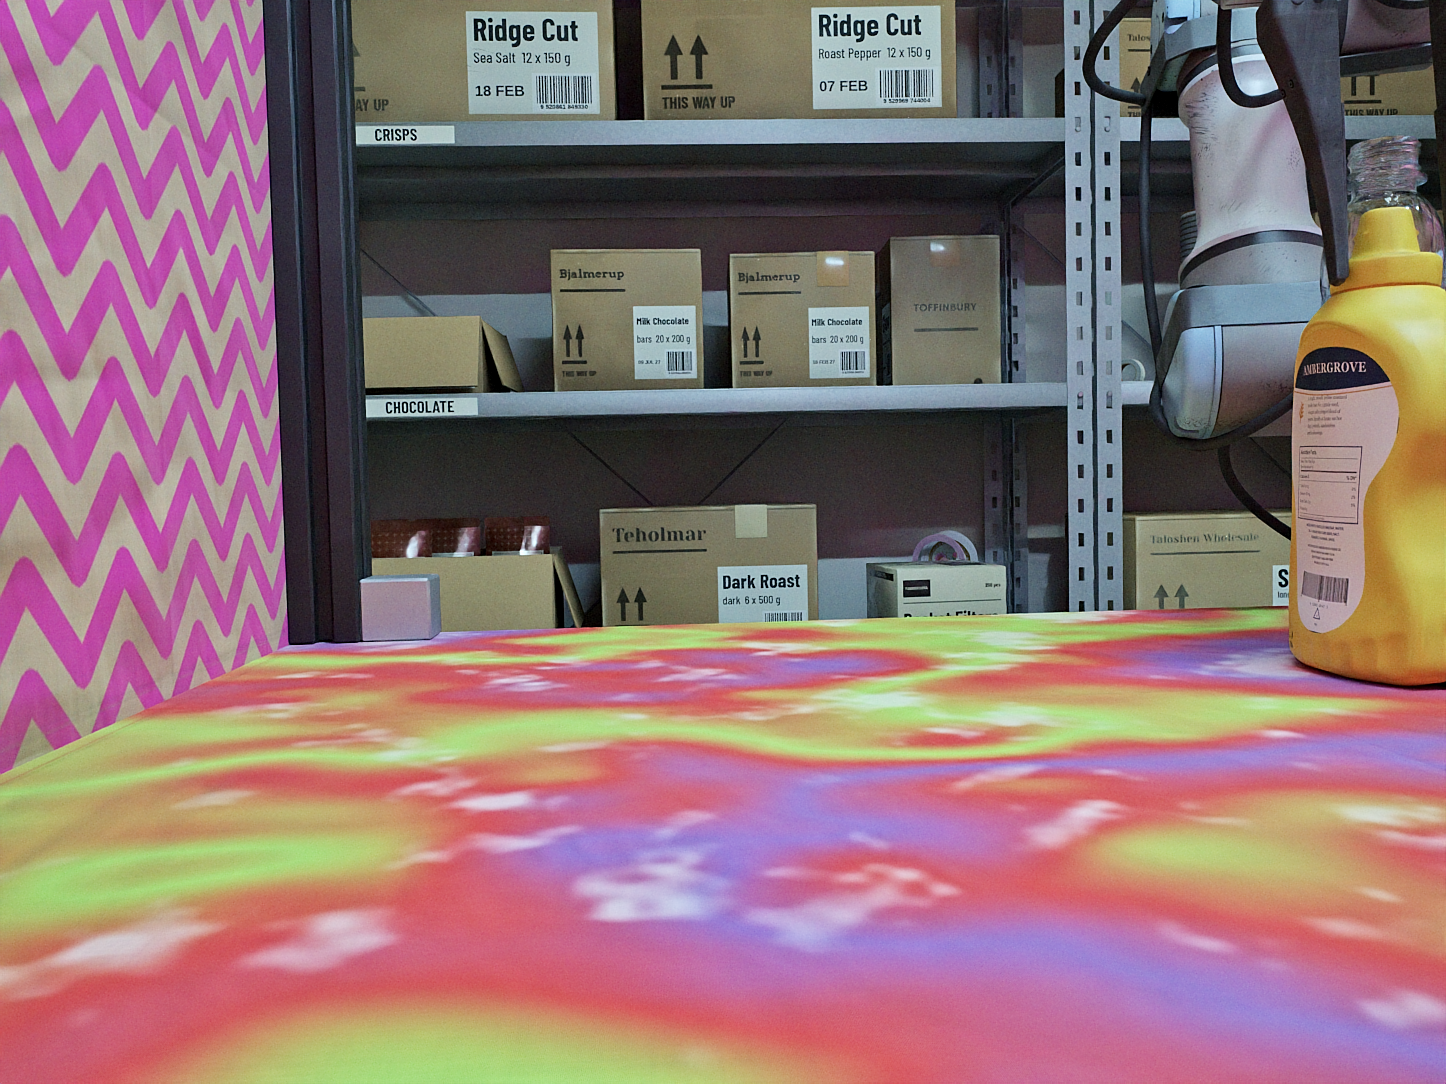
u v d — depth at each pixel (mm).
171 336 501
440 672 544
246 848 277
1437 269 463
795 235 2122
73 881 255
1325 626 479
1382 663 451
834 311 1751
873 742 375
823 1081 162
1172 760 342
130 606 453
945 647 589
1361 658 460
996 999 187
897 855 260
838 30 1692
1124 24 1740
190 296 524
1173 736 374
